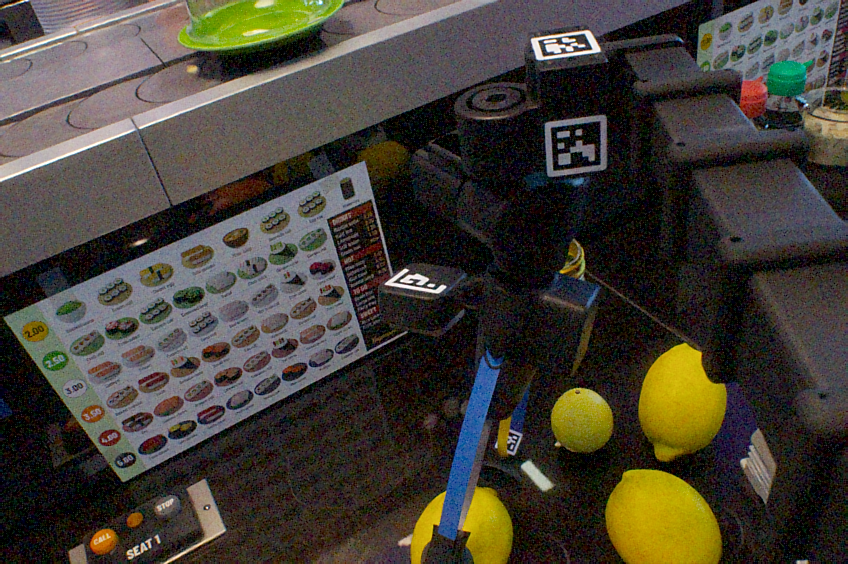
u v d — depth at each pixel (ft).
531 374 1.465
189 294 2.014
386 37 1.924
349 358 2.465
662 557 1.564
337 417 2.310
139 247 1.901
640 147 1.034
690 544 1.559
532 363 1.399
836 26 3.050
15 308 1.798
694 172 0.820
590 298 1.343
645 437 2.061
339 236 2.194
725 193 0.774
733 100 0.987
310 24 1.838
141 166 1.735
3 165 1.642
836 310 0.599
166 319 2.013
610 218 2.905
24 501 2.085
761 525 0.607
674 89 0.978
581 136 1.103
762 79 2.719
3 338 1.818
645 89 0.981
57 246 1.718
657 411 1.890
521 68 2.292
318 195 2.083
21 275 1.767
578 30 1.141
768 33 2.822
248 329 2.181
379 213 2.274
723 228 0.732
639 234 2.845
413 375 2.410
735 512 1.826
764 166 0.805
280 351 2.289
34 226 1.666
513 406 1.501
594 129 1.096
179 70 2.024
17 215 1.633
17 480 2.038
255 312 2.164
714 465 1.949
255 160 1.890
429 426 2.221
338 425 2.282
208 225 1.978
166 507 2.018
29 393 1.930
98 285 1.855
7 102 2.019
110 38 2.435
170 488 2.176
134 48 2.237
